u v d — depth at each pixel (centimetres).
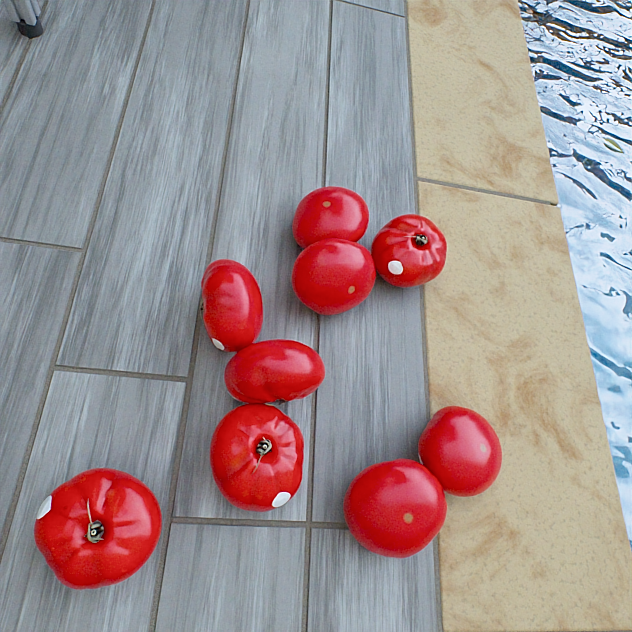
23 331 49.9
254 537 47.1
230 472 43.3
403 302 62.0
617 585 53.5
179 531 45.8
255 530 47.3
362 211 57.8
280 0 80.2
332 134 70.8
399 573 48.8
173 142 63.8
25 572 41.8
